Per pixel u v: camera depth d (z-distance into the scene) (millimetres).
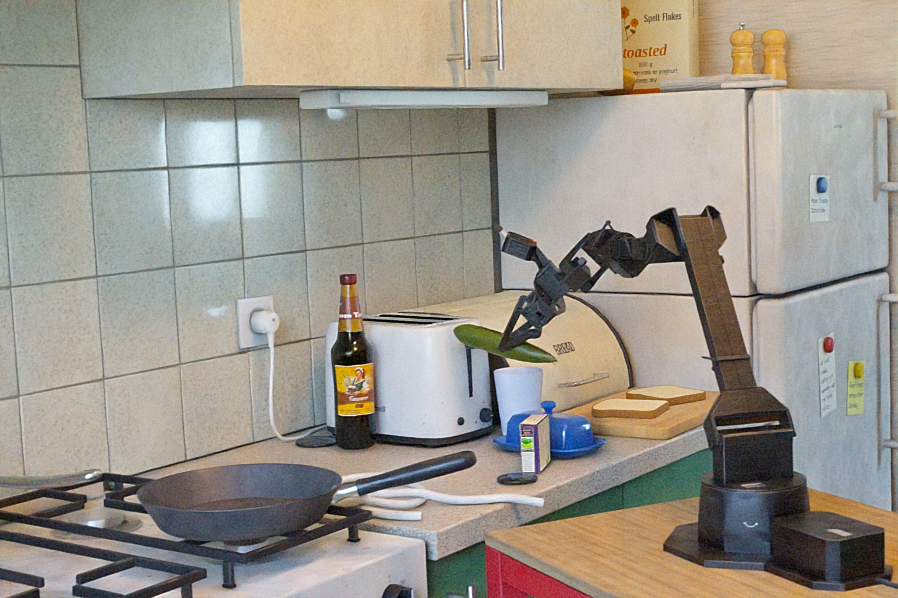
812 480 2780
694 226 1891
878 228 3016
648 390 2608
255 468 1916
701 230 1890
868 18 3072
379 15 2182
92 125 2158
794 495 1729
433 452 2322
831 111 2802
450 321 2408
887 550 1743
